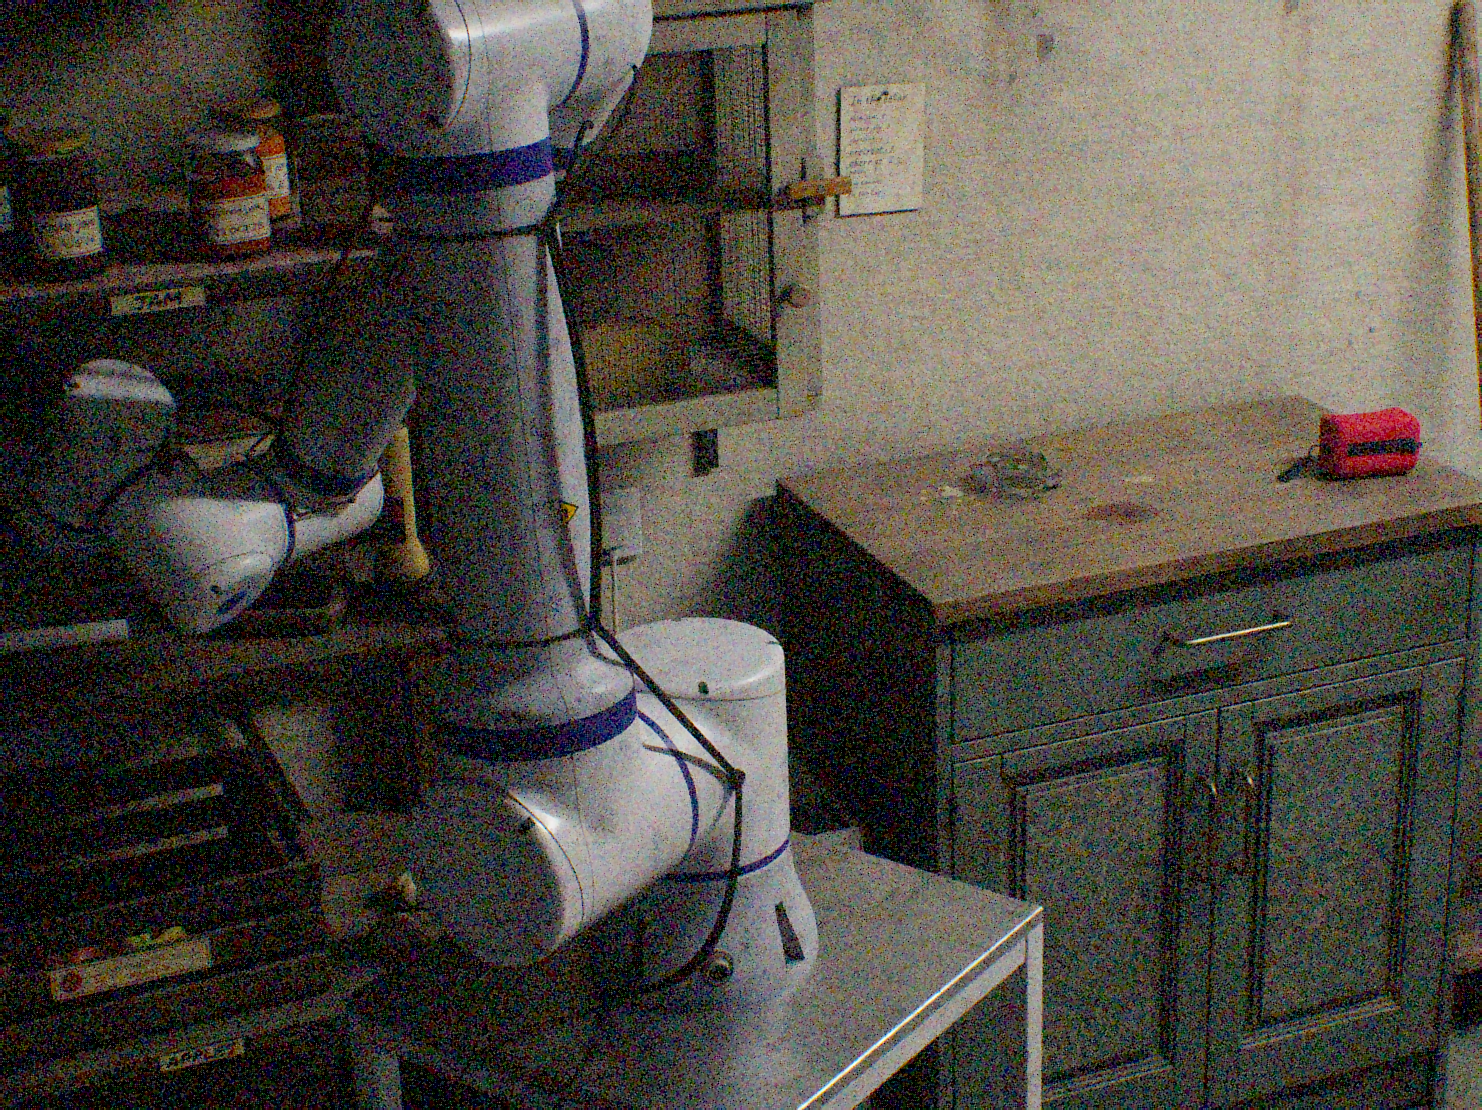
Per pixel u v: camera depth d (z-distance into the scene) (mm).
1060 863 2770
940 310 2983
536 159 1760
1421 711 2894
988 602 2596
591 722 1864
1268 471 2915
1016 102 2932
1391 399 3278
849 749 2892
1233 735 2801
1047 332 3050
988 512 2816
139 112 2559
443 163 1732
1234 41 3015
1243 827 2849
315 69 2613
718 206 2572
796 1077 1985
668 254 2813
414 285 1780
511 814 1854
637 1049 2031
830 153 2863
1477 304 3163
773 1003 2090
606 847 1894
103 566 2302
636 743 1918
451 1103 2998
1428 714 2899
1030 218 2990
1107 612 2682
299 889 2444
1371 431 2853
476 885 1901
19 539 2206
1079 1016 2851
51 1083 2373
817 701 2965
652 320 2554
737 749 2028
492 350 1775
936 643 2612
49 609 2469
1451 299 3262
